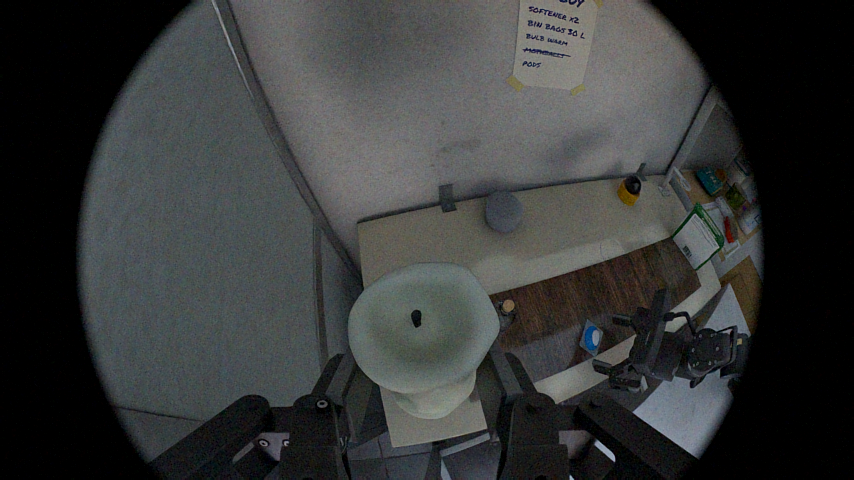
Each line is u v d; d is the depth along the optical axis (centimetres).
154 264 10.3
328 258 51.3
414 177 50.6
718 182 47.0
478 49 29.5
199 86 13.8
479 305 8.2
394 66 30.6
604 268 46.3
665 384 30.7
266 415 5.6
